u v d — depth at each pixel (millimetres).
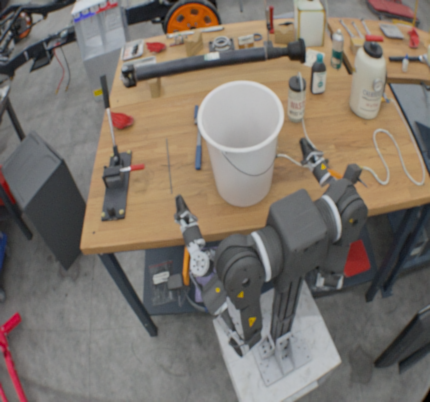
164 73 1581
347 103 1393
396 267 1628
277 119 1065
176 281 942
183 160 1329
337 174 996
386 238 1995
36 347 1881
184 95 1544
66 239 2088
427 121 1354
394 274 1655
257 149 977
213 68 1594
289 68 1646
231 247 741
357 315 1770
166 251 1969
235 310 788
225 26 1940
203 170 1289
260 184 1109
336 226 745
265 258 719
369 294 1749
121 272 1402
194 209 1200
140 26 3863
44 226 1886
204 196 1224
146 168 1333
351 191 768
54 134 2998
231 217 1162
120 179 1261
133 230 1185
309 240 693
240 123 1224
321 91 1428
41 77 3671
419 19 3599
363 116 1324
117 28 2997
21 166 1895
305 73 1612
